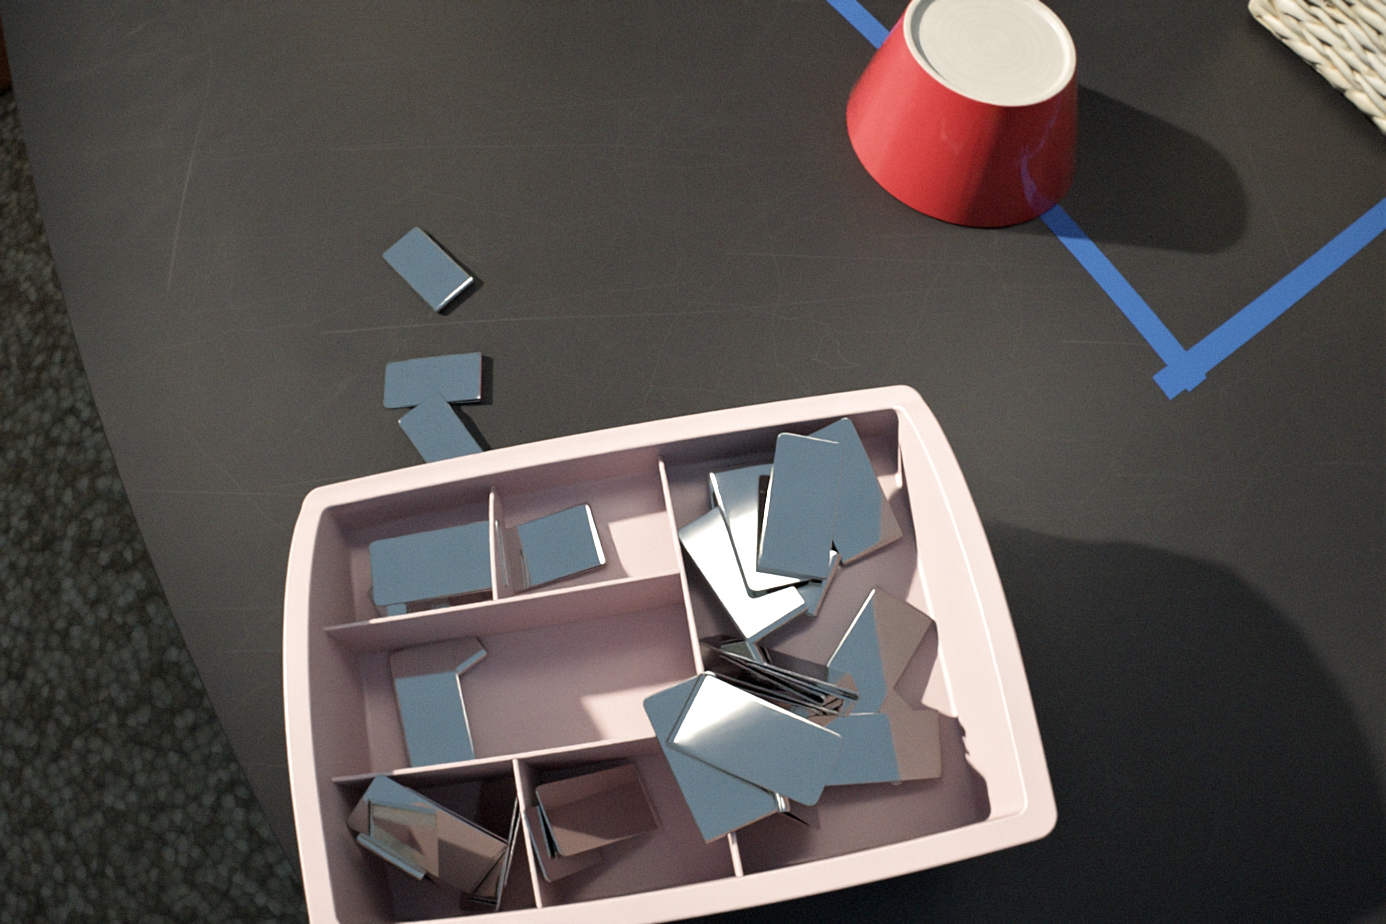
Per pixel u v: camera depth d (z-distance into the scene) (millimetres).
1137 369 542
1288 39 621
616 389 541
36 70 650
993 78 521
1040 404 535
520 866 378
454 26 639
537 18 639
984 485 519
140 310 566
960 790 386
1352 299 558
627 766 385
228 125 616
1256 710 472
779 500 404
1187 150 598
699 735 338
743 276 564
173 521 518
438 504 424
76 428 1437
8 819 1213
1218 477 518
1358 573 496
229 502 521
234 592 503
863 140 583
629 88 614
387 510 418
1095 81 617
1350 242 574
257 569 508
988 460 524
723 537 410
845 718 384
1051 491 517
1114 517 512
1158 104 611
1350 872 436
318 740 337
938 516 382
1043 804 320
